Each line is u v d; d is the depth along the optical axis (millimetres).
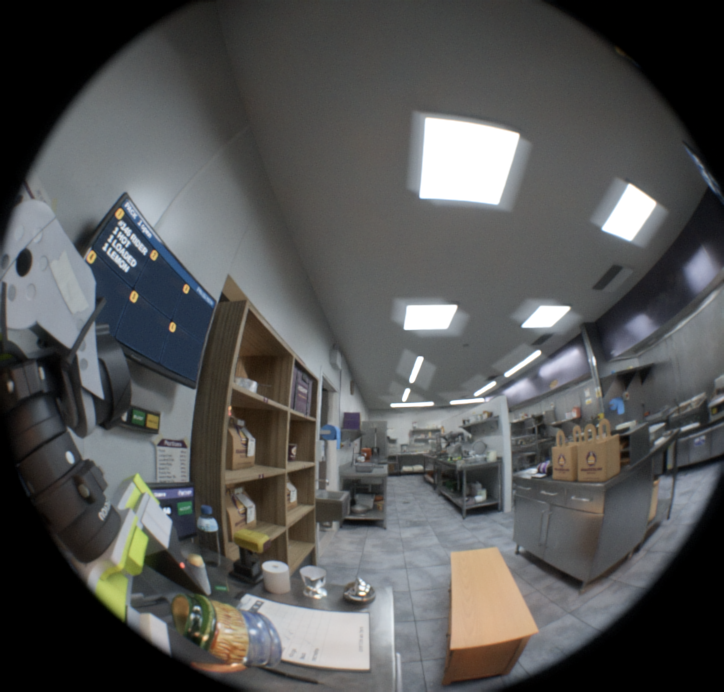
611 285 1939
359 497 3625
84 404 59
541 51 322
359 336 3365
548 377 4216
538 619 370
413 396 7396
